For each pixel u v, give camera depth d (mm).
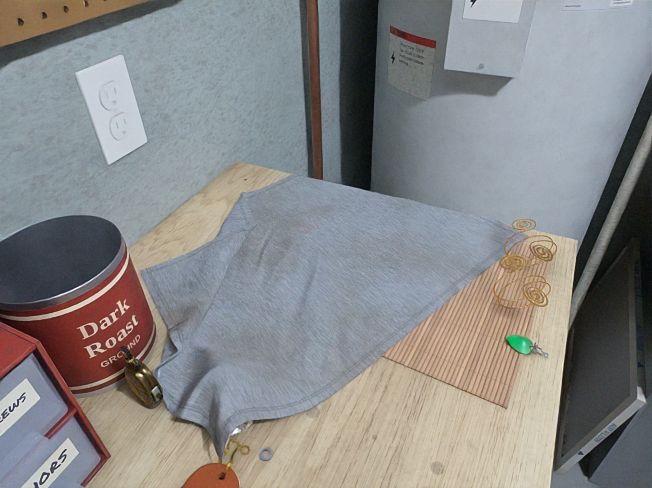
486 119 857
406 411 451
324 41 1031
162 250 650
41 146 505
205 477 401
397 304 554
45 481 362
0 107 457
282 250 637
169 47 633
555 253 623
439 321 534
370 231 665
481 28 747
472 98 845
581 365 1431
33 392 330
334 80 1130
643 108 1301
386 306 552
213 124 759
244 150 859
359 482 400
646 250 1337
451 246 630
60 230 490
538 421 439
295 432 437
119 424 448
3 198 483
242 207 701
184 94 681
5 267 461
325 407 456
